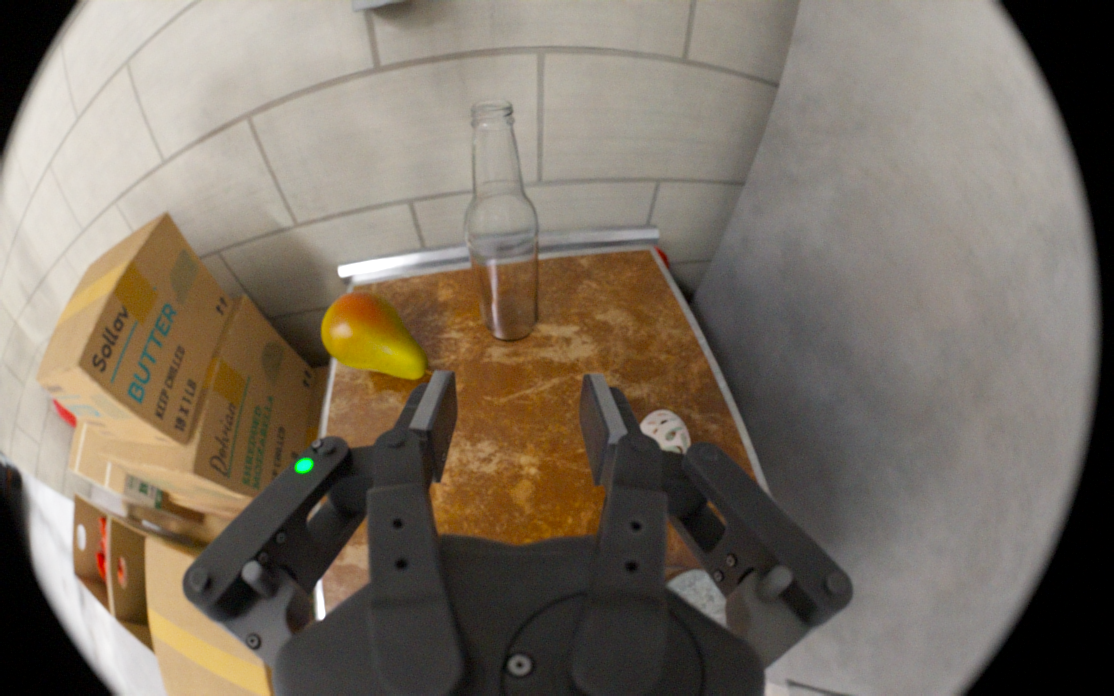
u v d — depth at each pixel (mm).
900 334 198
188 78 197
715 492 67
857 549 218
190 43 160
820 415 312
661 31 312
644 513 57
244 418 360
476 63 328
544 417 277
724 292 500
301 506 55
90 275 182
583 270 384
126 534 273
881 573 170
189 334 286
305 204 423
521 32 305
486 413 279
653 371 304
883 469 208
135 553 274
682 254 663
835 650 182
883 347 220
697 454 79
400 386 293
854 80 174
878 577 172
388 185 439
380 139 380
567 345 322
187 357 278
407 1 246
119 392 156
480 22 287
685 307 353
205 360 313
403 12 256
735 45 321
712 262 521
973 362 112
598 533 72
